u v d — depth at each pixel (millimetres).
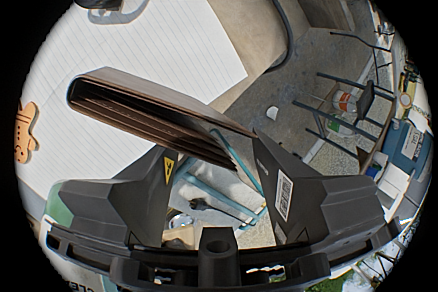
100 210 52
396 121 797
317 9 173
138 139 178
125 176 75
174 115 135
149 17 129
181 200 534
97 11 101
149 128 87
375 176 821
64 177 147
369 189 52
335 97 1320
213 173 547
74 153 146
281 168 84
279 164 86
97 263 53
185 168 452
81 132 143
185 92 181
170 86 171
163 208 98
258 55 199
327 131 1497
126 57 138
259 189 786
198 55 169
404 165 778
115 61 134
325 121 1408
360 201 53
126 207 60
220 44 174
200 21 153
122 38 127
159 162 90
